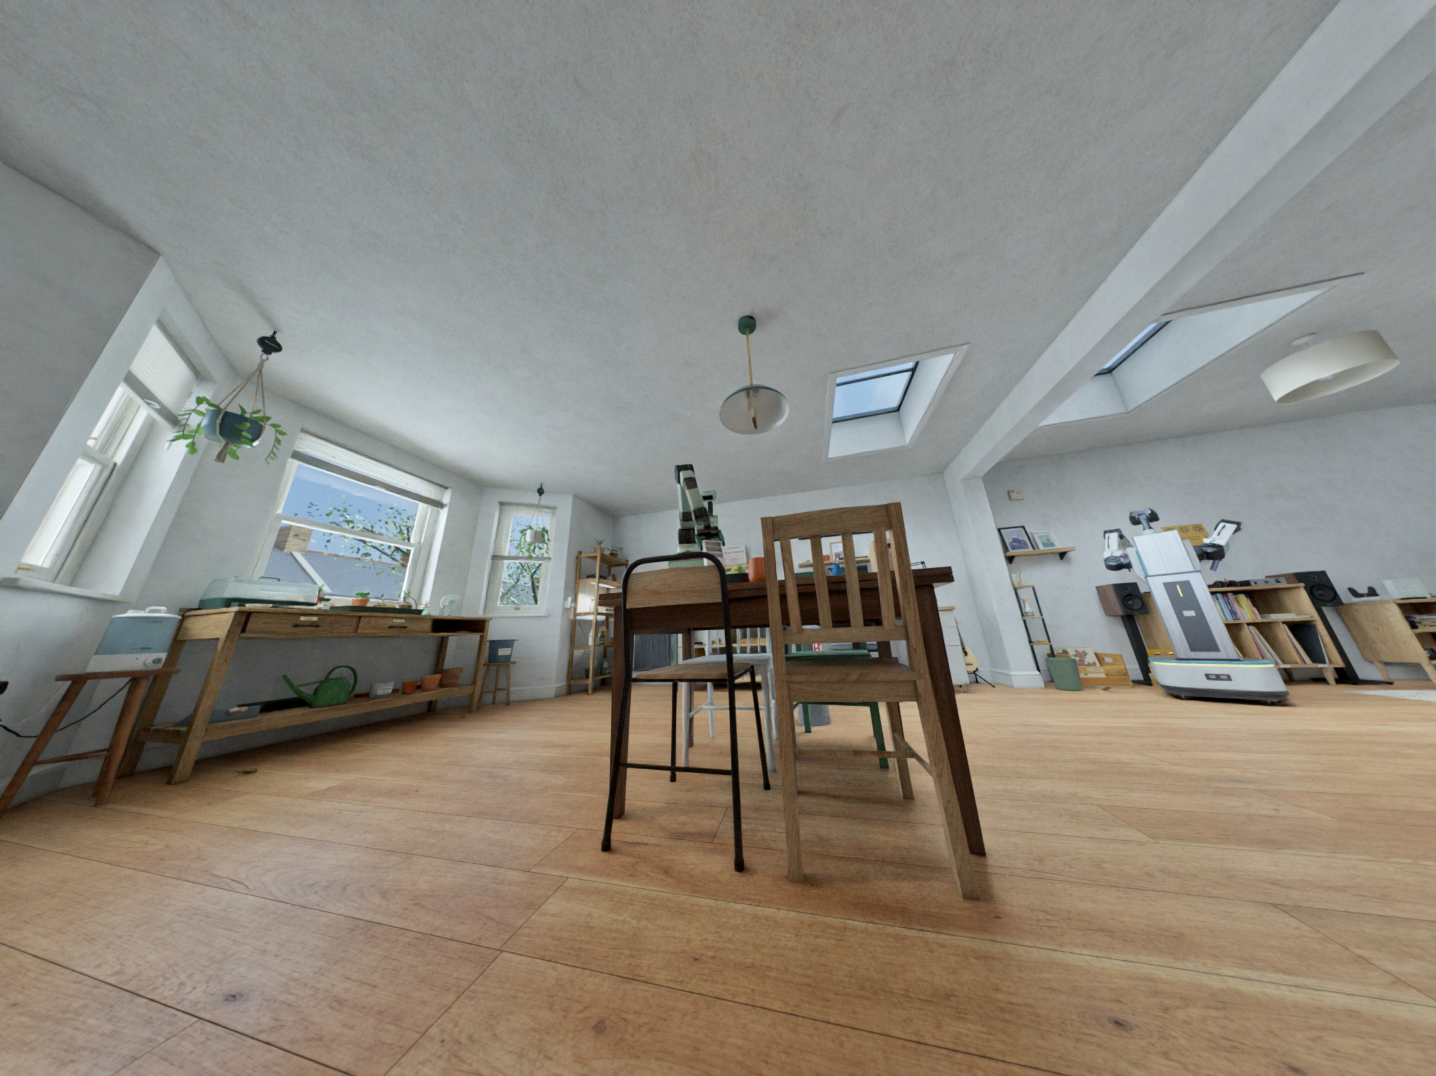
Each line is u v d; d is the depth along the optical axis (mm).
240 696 2049
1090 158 1315
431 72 1055
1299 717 1807
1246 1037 453
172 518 1887
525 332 1949
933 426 3033
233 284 1633
